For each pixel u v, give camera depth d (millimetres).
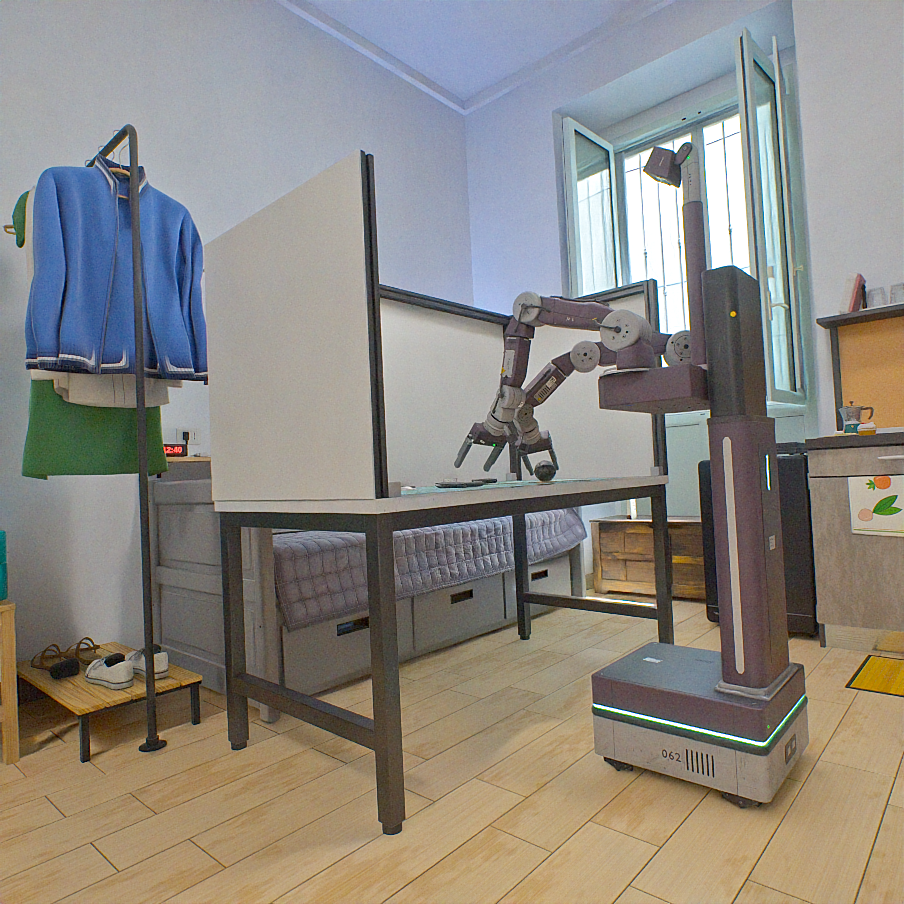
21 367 2415
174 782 1671
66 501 2505
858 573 2471
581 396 2757
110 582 2611
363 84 3847
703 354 1618
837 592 2521
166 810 1528
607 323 1562
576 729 1893
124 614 2645
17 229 2014
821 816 1367
